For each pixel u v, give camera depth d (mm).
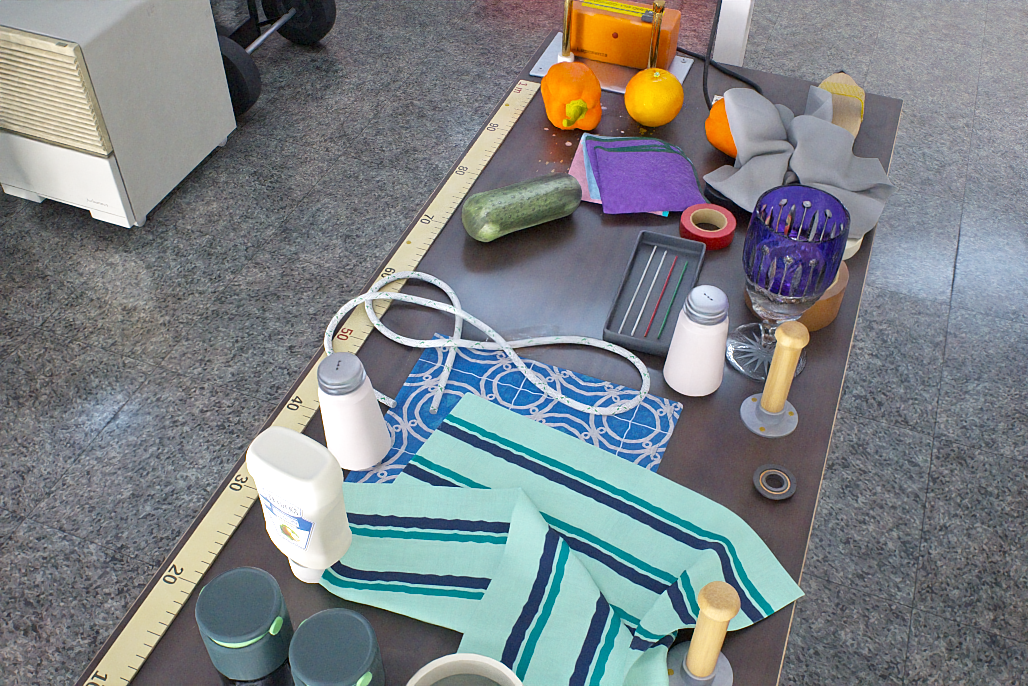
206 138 2609
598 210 1184
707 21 3251
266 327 2260
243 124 2813
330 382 845
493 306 1069
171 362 2182
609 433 949
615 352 1024
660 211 1175
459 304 1060
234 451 2016
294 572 833
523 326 1049
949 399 2136
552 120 1279
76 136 2261
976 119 2877
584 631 793
